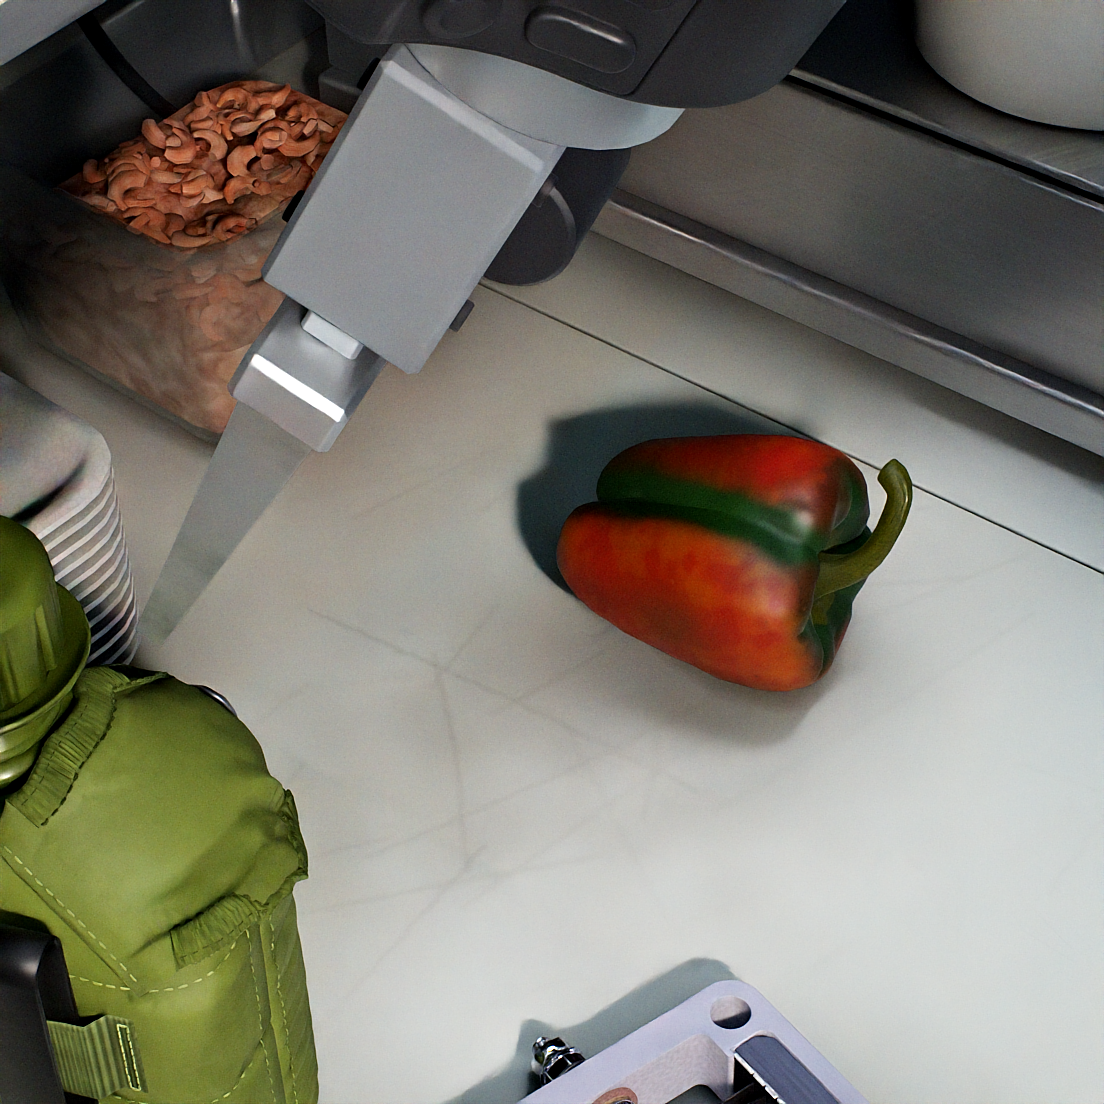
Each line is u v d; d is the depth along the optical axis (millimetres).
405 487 940
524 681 871
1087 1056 760
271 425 504
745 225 977
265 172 981
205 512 534
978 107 906
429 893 810
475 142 455
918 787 834
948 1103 750
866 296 958
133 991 617
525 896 808
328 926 802
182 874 618
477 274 473
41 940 597
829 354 984
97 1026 620
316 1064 702
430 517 928
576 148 485
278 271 487
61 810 615
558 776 842
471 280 474
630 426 959
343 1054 769
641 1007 777
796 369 978
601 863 816
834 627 855
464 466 947
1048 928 793
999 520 918
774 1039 741
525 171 455
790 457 830
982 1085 754
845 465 840
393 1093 759
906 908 800
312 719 863
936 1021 770
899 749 845
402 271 477
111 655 855
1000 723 851
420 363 490
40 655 603
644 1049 739
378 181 467
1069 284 897
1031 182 884
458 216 466
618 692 867
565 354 989
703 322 999
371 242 476
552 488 937
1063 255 892
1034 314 914
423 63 453
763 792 834
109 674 641
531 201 467
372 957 794
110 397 980
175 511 935
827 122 925
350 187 470
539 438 956
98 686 632
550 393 973
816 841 819
